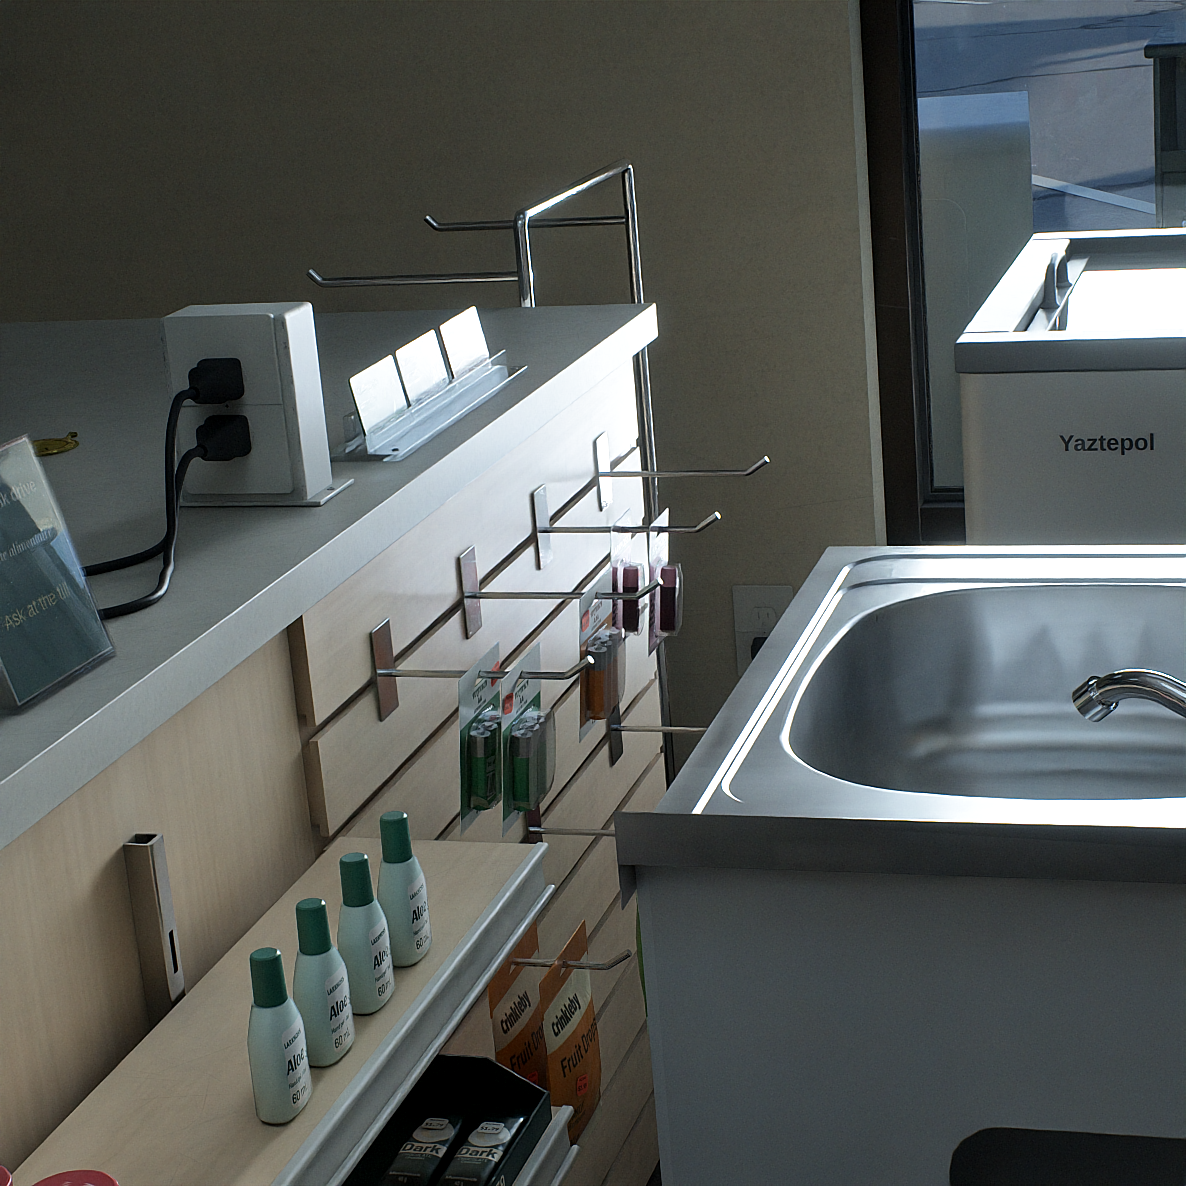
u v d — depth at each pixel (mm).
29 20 3236
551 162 3093
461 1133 1566
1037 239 2856
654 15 3000
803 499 3132
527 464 1997
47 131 3277
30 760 1233
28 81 3263
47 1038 1283
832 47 2951
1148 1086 1332
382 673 1697
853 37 2963
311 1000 1278
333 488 1706
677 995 1394
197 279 3280
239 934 1503
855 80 2976
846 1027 1371
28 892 1263
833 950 1359
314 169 3186
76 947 1311
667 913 1380
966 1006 1347
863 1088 1380
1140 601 1770
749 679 1630
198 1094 1275
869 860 1312
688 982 1389
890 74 3011
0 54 3263
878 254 3081
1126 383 2293
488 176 3122
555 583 2069
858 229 3008
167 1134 1237
